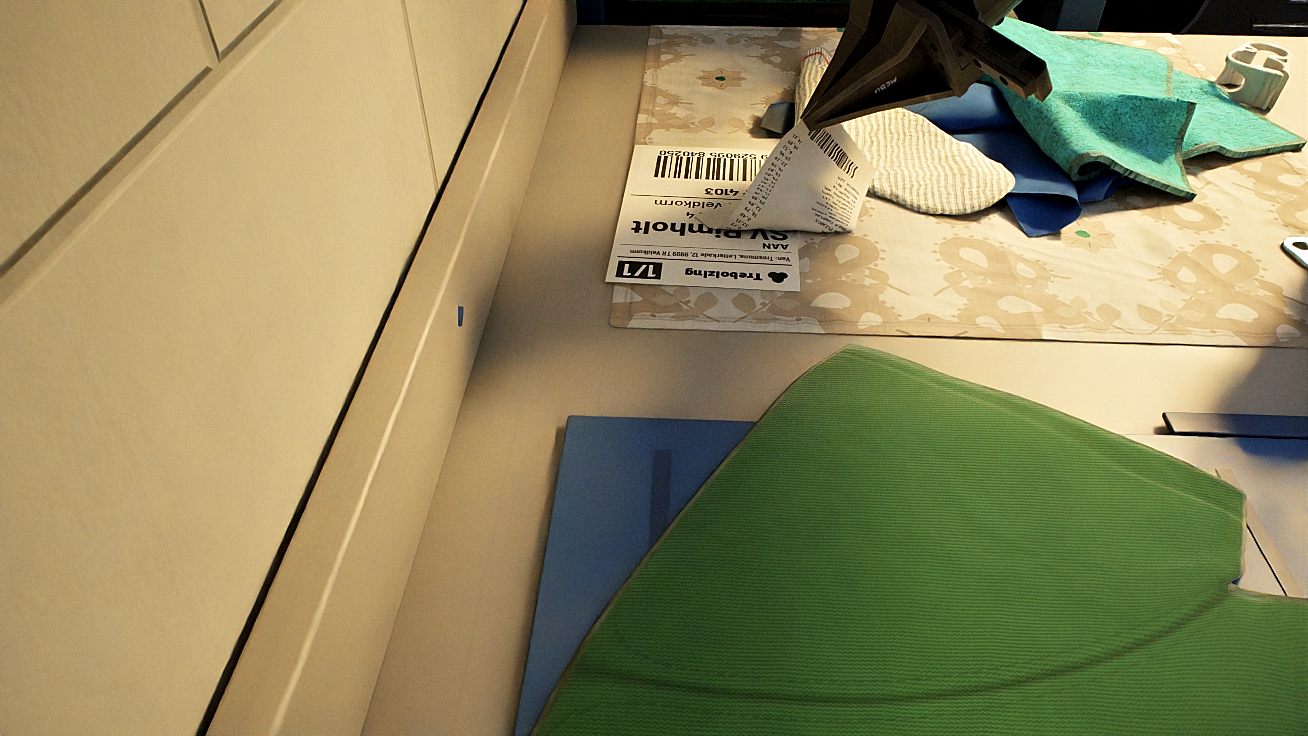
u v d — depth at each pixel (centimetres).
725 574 31.9
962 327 43.6
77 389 17.9
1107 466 35.5
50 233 17.0
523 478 36.5
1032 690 28.5
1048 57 62.7
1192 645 29.8
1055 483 34.9
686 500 35.0
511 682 29.8
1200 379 41.0
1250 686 28.7
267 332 25.9
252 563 25.4
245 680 23.3
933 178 52.7
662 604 31.1
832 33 72.0
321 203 29.3
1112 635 30.0
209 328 22.7
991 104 57.5
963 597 31.1
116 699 19.4
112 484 19.1
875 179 53.3
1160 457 35.7
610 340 43.1
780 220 49.0
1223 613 30.8
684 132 59.1
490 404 39.8
